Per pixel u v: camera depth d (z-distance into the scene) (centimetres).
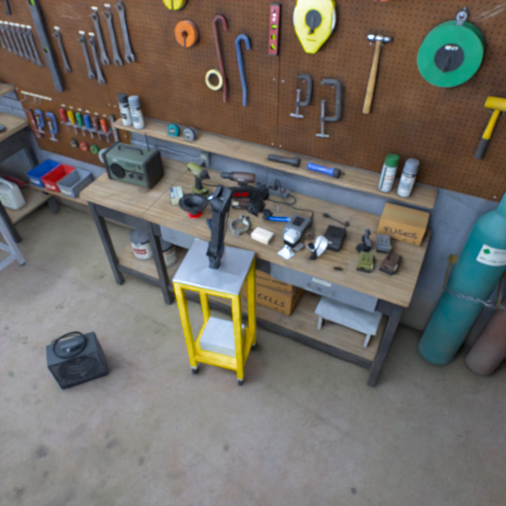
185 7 228.2
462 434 260.4
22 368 297.4
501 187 215.8
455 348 277.9
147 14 240.9
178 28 233.2
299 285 245.9
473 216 235.5
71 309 332.4
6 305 336.3
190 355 276.4
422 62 188.0
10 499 240.2
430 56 185.1
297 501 236.8
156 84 269.9
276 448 256.7
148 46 254.3
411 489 239.9
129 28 252.1
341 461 250.9
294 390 282.3
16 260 370.5
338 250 239.4
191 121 276.8
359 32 198.5
